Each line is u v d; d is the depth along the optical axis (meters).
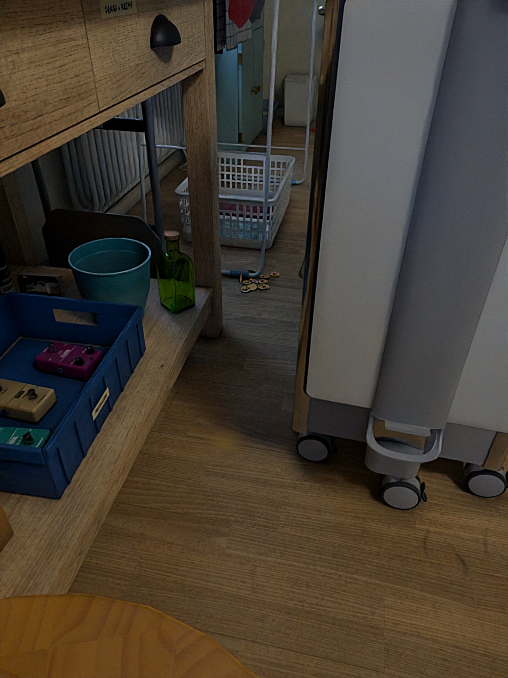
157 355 1.125
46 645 0.243
